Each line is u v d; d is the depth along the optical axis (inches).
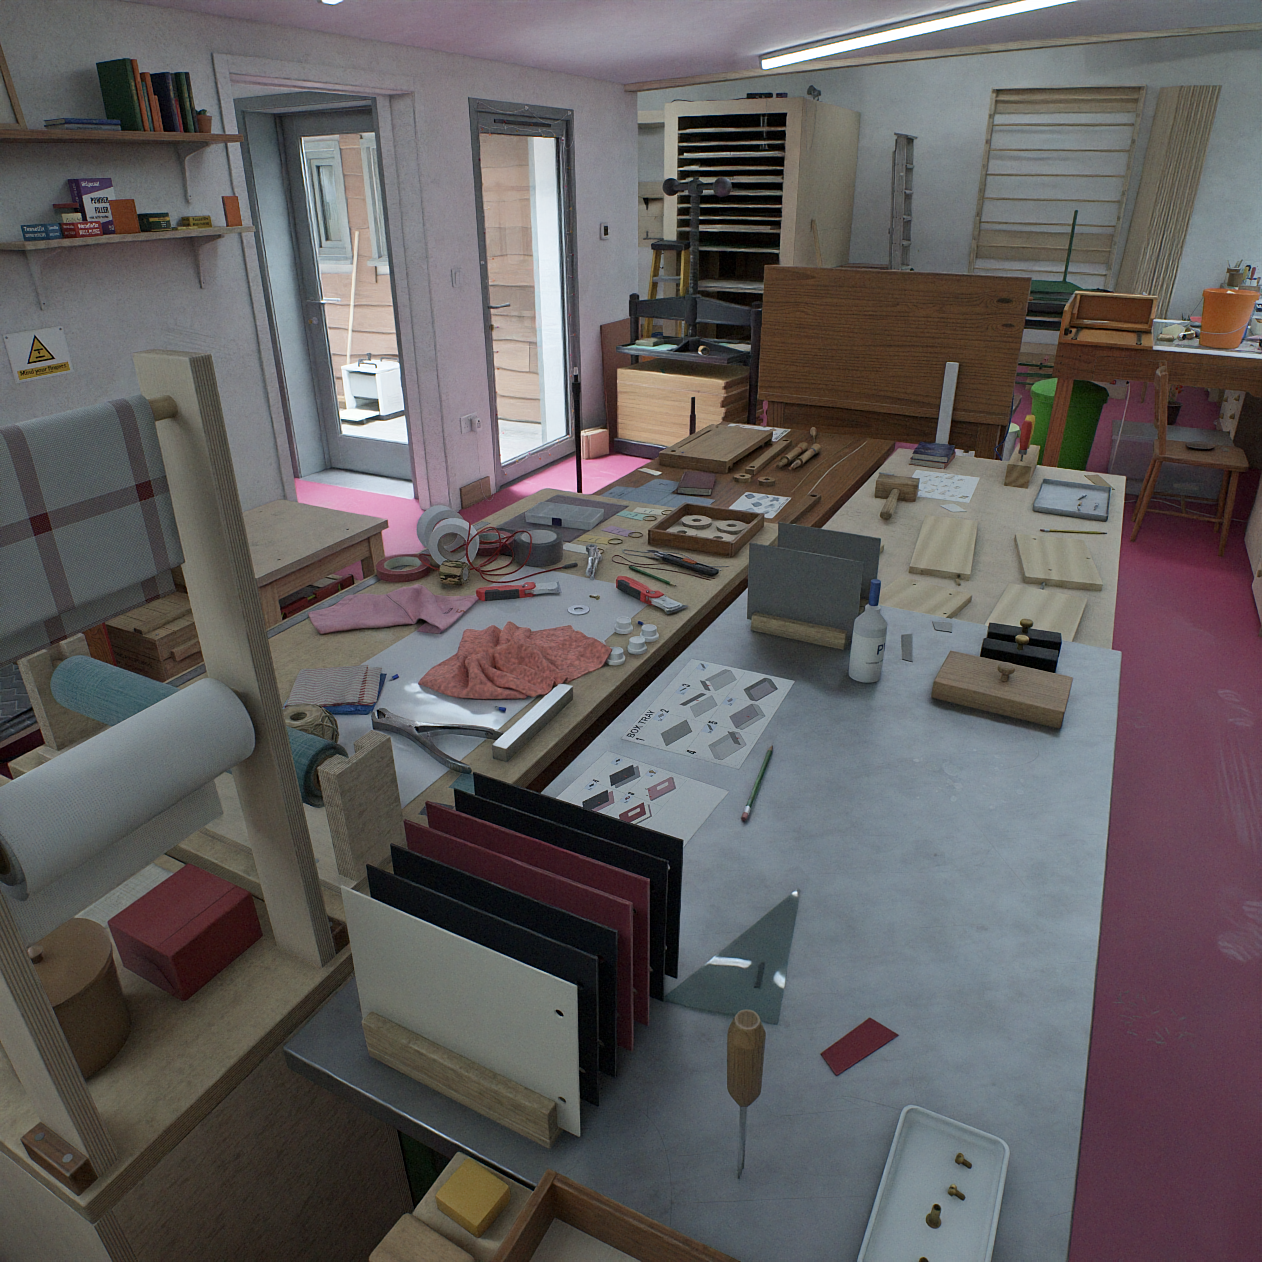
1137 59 295.19
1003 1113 30.35
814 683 57.13
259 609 31.13
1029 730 51.98
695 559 79.17
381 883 31.38
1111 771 48.23
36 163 105.75
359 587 74.18
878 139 342.58
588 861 31.13
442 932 28.62
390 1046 31.64
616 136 220.00
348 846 41.01
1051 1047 32.70
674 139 308.06
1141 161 306.48
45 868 25.66
